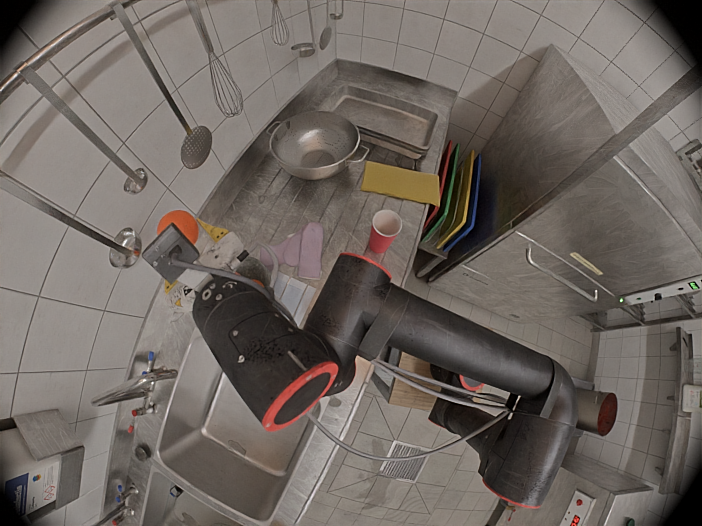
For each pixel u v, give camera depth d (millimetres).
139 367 554
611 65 353
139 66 254
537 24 421
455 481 1199
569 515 508
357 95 959
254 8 397
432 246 1217
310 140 866
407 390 775
